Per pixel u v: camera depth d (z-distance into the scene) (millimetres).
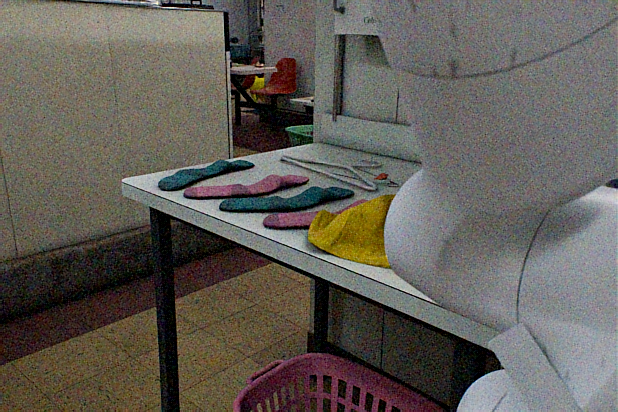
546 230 339
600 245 319
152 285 2827
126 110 2719
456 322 825
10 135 2396
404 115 1712
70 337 2378
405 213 396
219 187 1351
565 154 249
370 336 2008
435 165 291
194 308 2609
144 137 2814
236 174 1524
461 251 340
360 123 1806
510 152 251
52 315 2548
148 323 2481
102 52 2579
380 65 1735
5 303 2474
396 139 1723
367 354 2038
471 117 244
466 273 358
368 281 926
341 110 1878
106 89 2626
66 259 2608
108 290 2774
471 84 231
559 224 337
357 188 1417
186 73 2901
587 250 322
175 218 1408
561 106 232
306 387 1803
